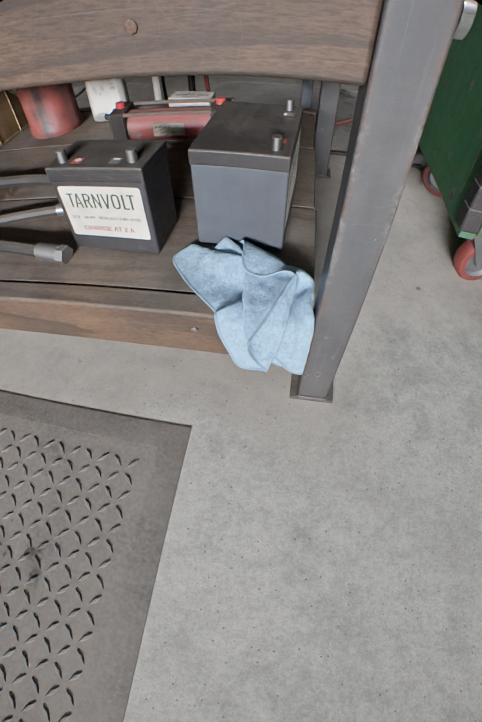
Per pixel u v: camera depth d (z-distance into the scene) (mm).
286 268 470
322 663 406
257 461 559
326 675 398
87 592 447
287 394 621
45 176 650
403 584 455
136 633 424
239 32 195
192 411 606
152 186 454
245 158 412
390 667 398
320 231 857
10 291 501
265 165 415
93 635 417
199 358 661
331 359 509
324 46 195
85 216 493
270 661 409
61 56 215
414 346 673
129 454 558
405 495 525
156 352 669
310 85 941
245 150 409
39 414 594
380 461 555
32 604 434
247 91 1452
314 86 1515
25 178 655
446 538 486
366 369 646
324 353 499
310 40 193
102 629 422
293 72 213
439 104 673
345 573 468
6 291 501
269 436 581
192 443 576
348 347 672
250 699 384
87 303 483
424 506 514
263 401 614
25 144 808
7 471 538
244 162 417
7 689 375
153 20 193
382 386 627
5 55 214
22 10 189
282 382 634
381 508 516
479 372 641
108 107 811
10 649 401
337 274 375
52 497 518
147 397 620
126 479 536
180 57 213
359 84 213
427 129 749
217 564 479
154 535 495
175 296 485
